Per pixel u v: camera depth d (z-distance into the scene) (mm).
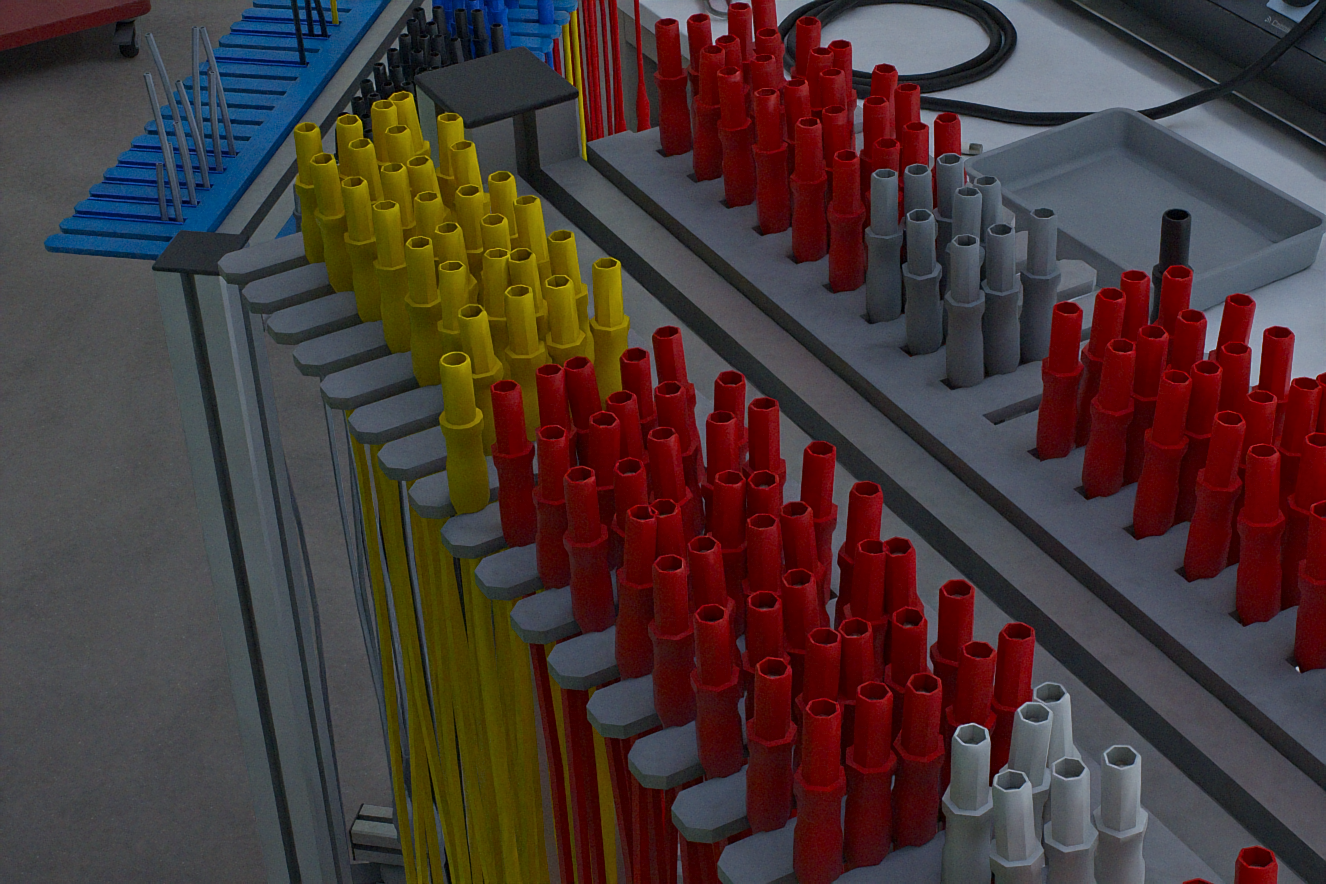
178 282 1321
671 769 552
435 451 660
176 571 2984
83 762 2706
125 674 2827
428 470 658
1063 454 643
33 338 3445
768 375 694
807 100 734
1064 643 594
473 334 635
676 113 784
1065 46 2335
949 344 669
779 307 713
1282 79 2173
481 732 788
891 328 700
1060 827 488
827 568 591
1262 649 577
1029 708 500
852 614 551
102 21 4104
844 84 739
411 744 833
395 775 868
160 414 3271
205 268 1314
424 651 1566
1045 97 2250
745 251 739
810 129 710
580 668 583
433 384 687
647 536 559
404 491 1496
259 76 1550
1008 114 2206
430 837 882
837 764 506
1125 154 2144
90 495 3125
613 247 765
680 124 786
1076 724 564
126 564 3001
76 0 4192
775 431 594
